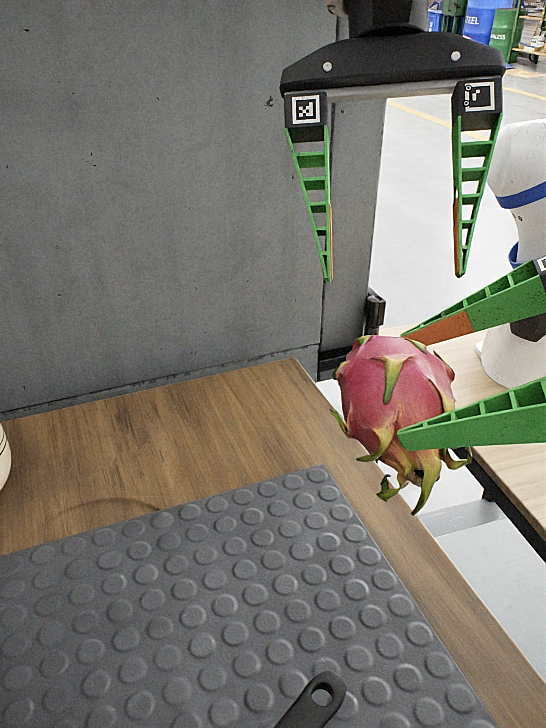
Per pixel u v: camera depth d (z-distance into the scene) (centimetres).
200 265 71.5
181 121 62.2
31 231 62.4
